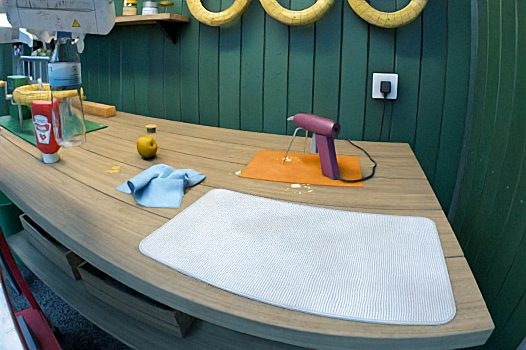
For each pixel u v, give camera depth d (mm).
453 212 950
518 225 491
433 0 934
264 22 1064
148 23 1154
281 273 319
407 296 264
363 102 1003
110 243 319
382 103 990
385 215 473
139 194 482
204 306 247
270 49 1063
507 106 657
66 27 326
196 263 320
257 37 1071
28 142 604
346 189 595
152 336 518
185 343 527
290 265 338
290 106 1059
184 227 404
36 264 607
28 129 697
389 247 374
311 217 472
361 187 603
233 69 1097
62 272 638
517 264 439
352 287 291
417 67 958
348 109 1015
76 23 329
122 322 533
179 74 1152
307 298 273
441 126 952
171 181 531
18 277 431
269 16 1058
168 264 305
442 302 241
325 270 328
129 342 464
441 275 292
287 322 235
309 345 223
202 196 521
